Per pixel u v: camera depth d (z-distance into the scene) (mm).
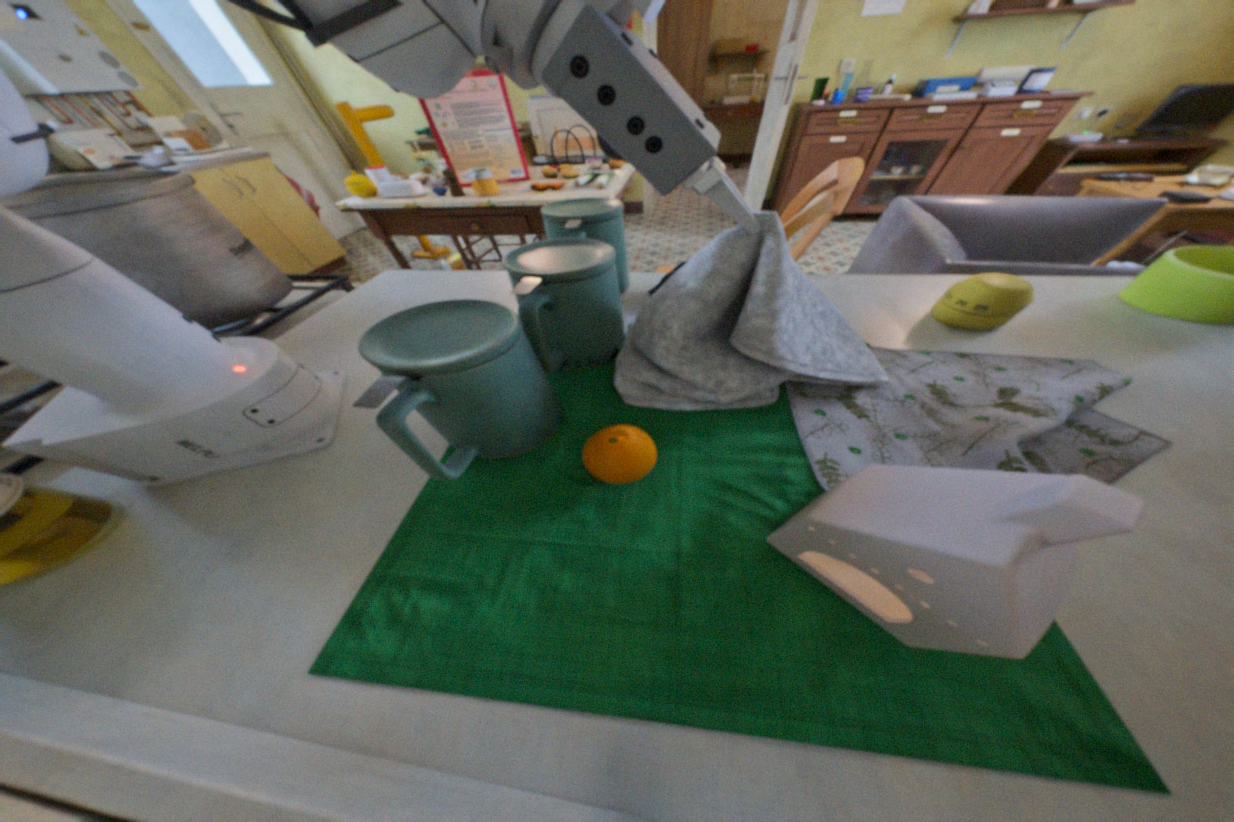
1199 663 164
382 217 1506
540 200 1314
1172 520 213
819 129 2327
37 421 232
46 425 229
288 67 2688
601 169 1661
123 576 220
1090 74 2214
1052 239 1098
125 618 202
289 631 193
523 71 176
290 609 201
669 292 274
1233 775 139
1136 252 1974
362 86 2750
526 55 166
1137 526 211
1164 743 146
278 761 139
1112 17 2015
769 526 222
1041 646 170
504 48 164
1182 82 2195
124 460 243
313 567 218
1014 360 327
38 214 304
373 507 248
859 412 287
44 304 181
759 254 252
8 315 175
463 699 168
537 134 2747
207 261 399
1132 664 165
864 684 163
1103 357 325
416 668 177
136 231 348
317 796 121
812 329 290
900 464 249
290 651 186
